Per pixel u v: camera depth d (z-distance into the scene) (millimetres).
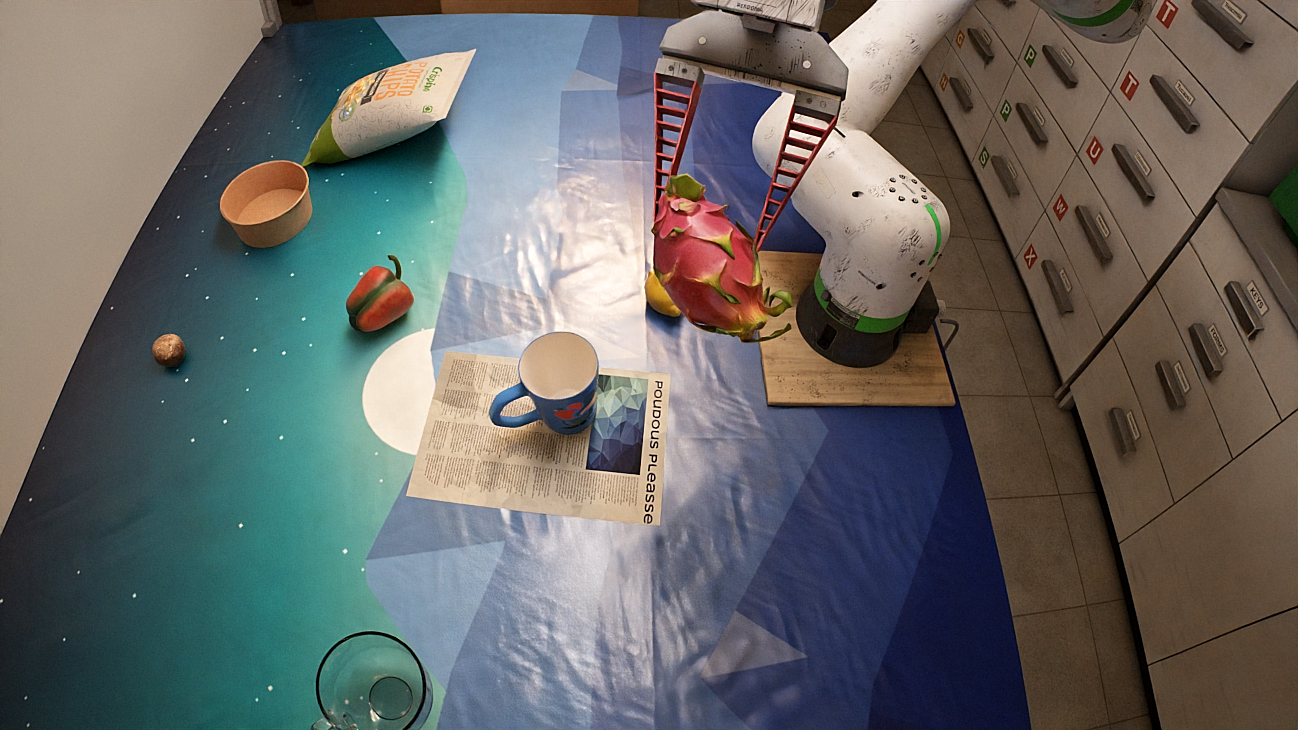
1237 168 1189
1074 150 1816
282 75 1284
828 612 741
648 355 932
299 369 876
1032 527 1690
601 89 1289
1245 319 1140
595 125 1219
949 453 873
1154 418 1466
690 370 922
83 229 853
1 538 676
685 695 679
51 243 781
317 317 929
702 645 712
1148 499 1459
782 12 444
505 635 703
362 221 1044
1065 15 634
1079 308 1812
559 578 746
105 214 906
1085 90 1730
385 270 892
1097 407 1710
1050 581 1598
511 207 1080
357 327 888
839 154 813
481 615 713
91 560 682
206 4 1118
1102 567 1622
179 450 787
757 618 733
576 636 709
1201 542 1250
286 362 881
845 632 727
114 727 575
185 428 806
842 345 914
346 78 1279
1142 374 1523
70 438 773
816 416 894
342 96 1110
